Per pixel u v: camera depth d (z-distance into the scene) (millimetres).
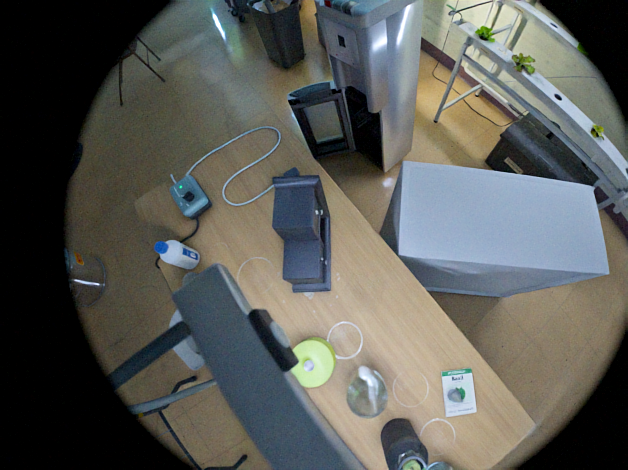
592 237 796
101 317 1388
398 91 1177
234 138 873
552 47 1350
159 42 2369
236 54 2214
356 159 1794
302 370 556
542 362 1330
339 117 1525
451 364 634
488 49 1237
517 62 1163
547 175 1410
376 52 916
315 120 1915
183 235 753
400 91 1187
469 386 611
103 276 1467
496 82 1306
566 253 777
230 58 2195
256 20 1812
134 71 2205
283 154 855
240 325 211
